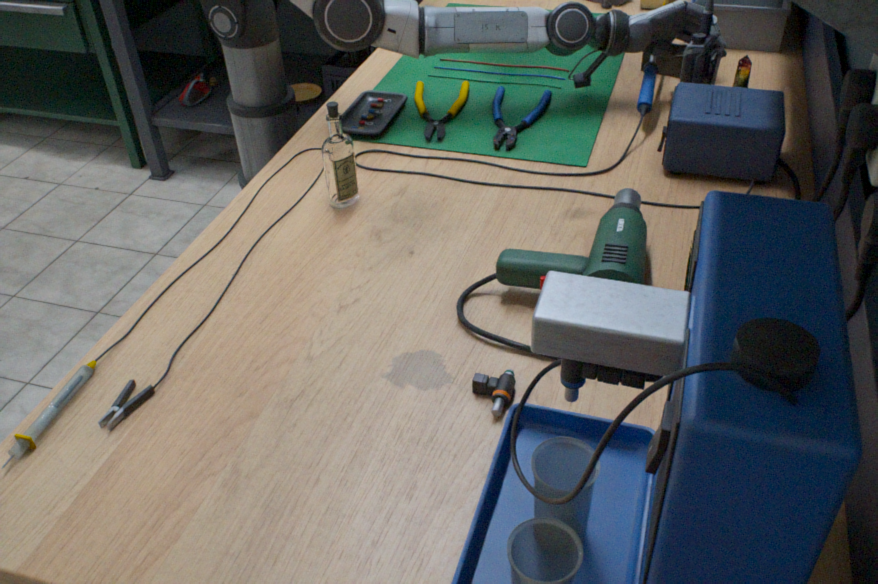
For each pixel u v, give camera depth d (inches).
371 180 43.13
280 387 31.00
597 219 39.36
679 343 18.03
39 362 85.57
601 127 46.95
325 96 107.83
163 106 113.03
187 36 134.02
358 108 49.32
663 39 47.67
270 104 55.82
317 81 117.42
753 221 19.88
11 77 128.91
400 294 35.27
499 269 33.77
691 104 41.39
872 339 26.14
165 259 99.72
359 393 30.59
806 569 16.30
